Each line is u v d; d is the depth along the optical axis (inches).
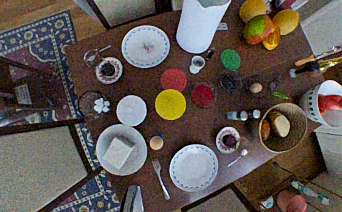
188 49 13.78
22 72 38.51
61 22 41.34
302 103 14.45
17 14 39.69
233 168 14.13
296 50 16.63
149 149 13.26
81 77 12.96
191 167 13.41
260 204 32.89
